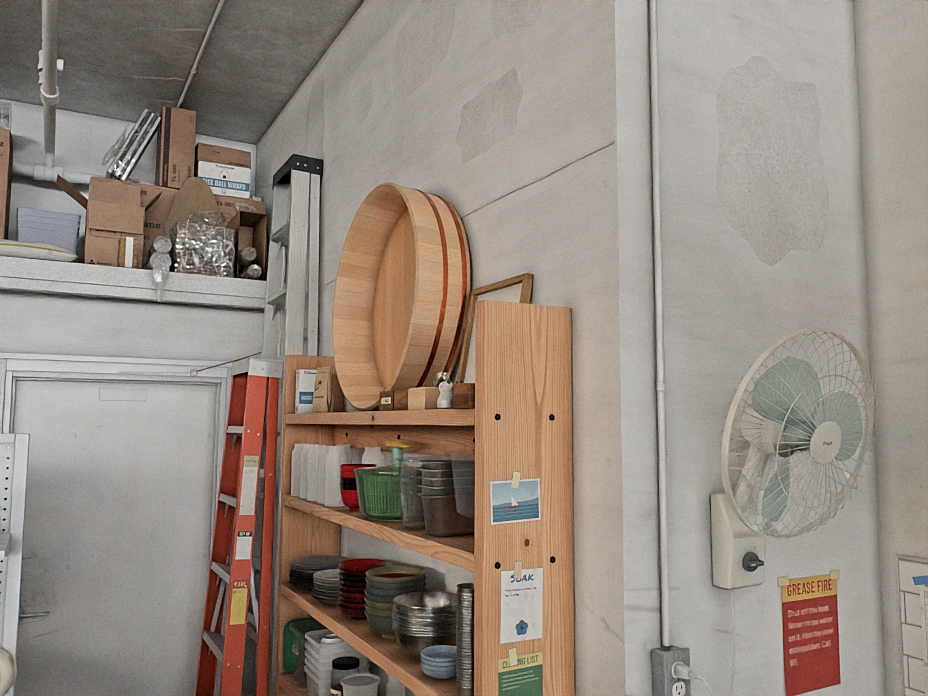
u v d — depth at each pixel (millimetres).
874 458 1949
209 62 3574
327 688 2493
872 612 1893
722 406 1693
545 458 1642
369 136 2915
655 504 1573
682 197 1686
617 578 1532
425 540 1785
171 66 3618
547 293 1803
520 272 1913
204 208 3980
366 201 2442
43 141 4071
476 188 2139
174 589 3650
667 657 1499
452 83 2307
